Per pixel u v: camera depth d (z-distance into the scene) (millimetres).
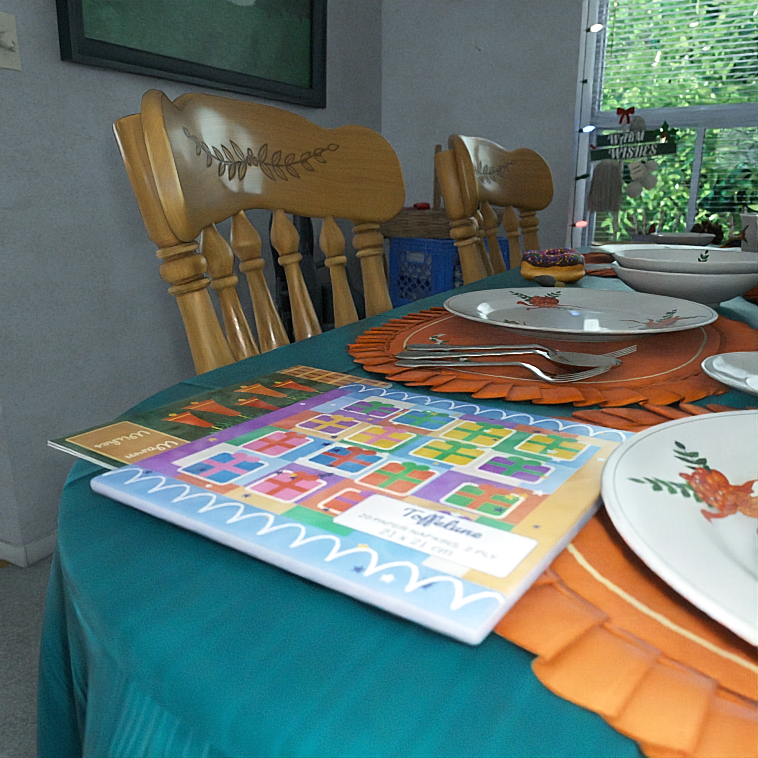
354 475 326
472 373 537
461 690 204
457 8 2784
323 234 1009
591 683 200
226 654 220
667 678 201
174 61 1894
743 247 1442
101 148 1757
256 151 906
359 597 237
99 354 1831
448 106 2895
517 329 645
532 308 781
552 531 269
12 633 1446
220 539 276
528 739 185
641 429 410
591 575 255
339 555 254
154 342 2002
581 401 468
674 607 235
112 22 1717
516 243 1612
